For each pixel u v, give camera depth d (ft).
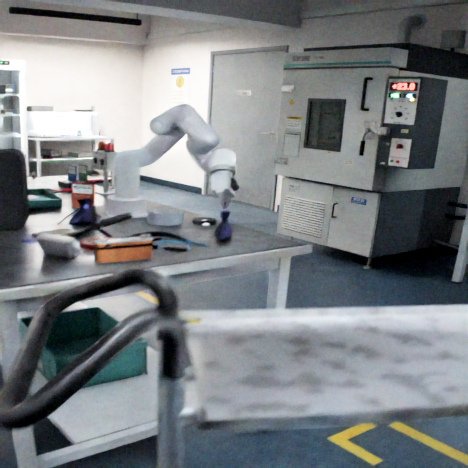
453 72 12.326
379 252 12.889
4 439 5.879
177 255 4.886
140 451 5.817
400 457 5.848
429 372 2.468
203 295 10.855
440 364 2.551
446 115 12.632
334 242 13.445
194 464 5.635
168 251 5.007
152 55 24.080
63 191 7.912
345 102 12.017
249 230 5.983
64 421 5.302
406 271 13.022
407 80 10.732
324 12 16.262
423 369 2.496
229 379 2.350
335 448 6.000
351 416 2.022
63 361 5.669
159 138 6.436
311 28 17.002
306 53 12.580
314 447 6.010
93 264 4.517
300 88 12.947
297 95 13.065
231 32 19.870
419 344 2.774
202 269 4.789
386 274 12.720
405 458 5.830
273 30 18.169
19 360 2.218
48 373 5.978
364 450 5.969
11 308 4.043
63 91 23.192
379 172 11.931
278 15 16.684
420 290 11.645
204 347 2.658
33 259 4.590
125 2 13.865
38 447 5.778
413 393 2.273
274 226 17.423
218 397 2.197
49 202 6.813
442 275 12.802
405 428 6.424
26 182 5.781
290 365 2.501
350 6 15.499
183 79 22.633
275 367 2.477
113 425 5.282
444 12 13.542
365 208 12.531
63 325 6.949
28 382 2.083
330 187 13.207
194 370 2.429
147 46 24.254
